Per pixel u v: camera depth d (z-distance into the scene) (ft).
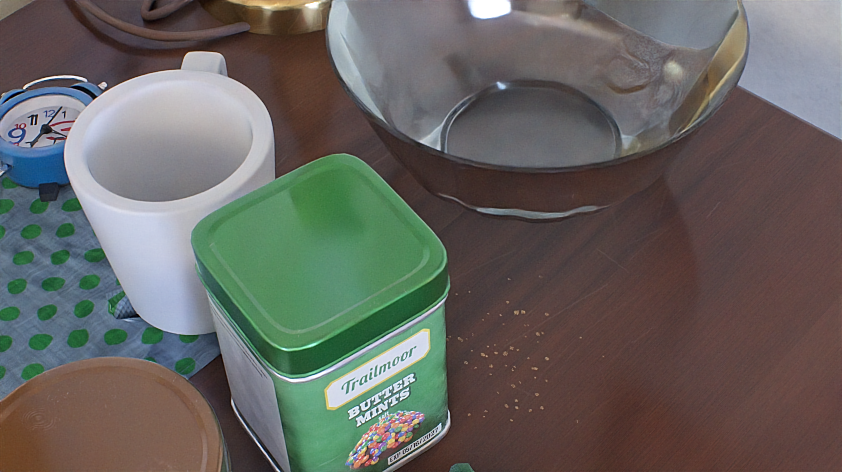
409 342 1.724
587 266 2.149
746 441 1.924
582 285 2.123
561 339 2.055
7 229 2.237
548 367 2.021
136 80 1.999
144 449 1.579
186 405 1.619
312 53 2.511
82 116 1.951
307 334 1.602
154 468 1.561
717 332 2.054
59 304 2.126
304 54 2.509
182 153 2.091
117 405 1.622
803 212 2.210
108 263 2.180
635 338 2.051
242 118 1.978
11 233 2.231
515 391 1.994
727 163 2.289
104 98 1.975
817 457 1.903
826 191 2.239
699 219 2.207
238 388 1.875
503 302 2.106
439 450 1.931
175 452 1.575
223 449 1.578
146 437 1.590
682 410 1.963
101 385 1.642
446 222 2.220
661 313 2.081
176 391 1.631
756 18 2.850
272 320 1.621
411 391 1.804
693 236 2.183
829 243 2.164
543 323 2.076
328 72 2.474
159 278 1.943
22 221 2.248
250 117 1.945
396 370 1.748
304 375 1.629
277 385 1.679
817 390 1.978
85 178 1.869
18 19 2.604
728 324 2.063
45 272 2.172
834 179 2.257
